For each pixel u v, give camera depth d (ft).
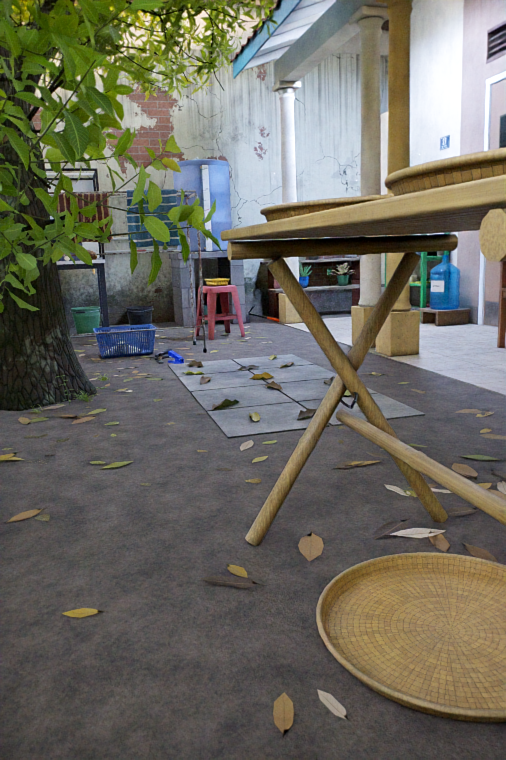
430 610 4.080
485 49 16.895
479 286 18.110
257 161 22.526
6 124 10.140
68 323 21.816
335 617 4.046
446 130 18.986
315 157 23.067
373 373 11.942
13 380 10.233
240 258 4.609
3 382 10.266
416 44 20.150
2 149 10.210
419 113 20.354
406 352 13.655
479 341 15.212
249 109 22.112
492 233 1.668
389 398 9.845
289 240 4.685
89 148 6.376
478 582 4.394
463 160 2.018
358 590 4.354
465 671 3.482
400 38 12.490
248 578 4.580
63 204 14.433
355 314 15.125
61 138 4.280
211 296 17.360
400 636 3.820
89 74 5.688
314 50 16.339
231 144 22.171
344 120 23.100
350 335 17.164
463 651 3.654
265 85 22.106
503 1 16.038
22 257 4.472
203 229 5.032
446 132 18.996
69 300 21.683
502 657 3.587
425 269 19.207
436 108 19.393
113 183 4.453
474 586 4.344
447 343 15.100
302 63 17.324
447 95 18.771
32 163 4.730
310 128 22.818
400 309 13.510
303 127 22.743
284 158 19.668
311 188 23.244
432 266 20.437
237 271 20.814
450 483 3.622
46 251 6.055
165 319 22.696
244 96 21.984
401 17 12.412
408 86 12.720
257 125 22.290
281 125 19.543
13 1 5.320
